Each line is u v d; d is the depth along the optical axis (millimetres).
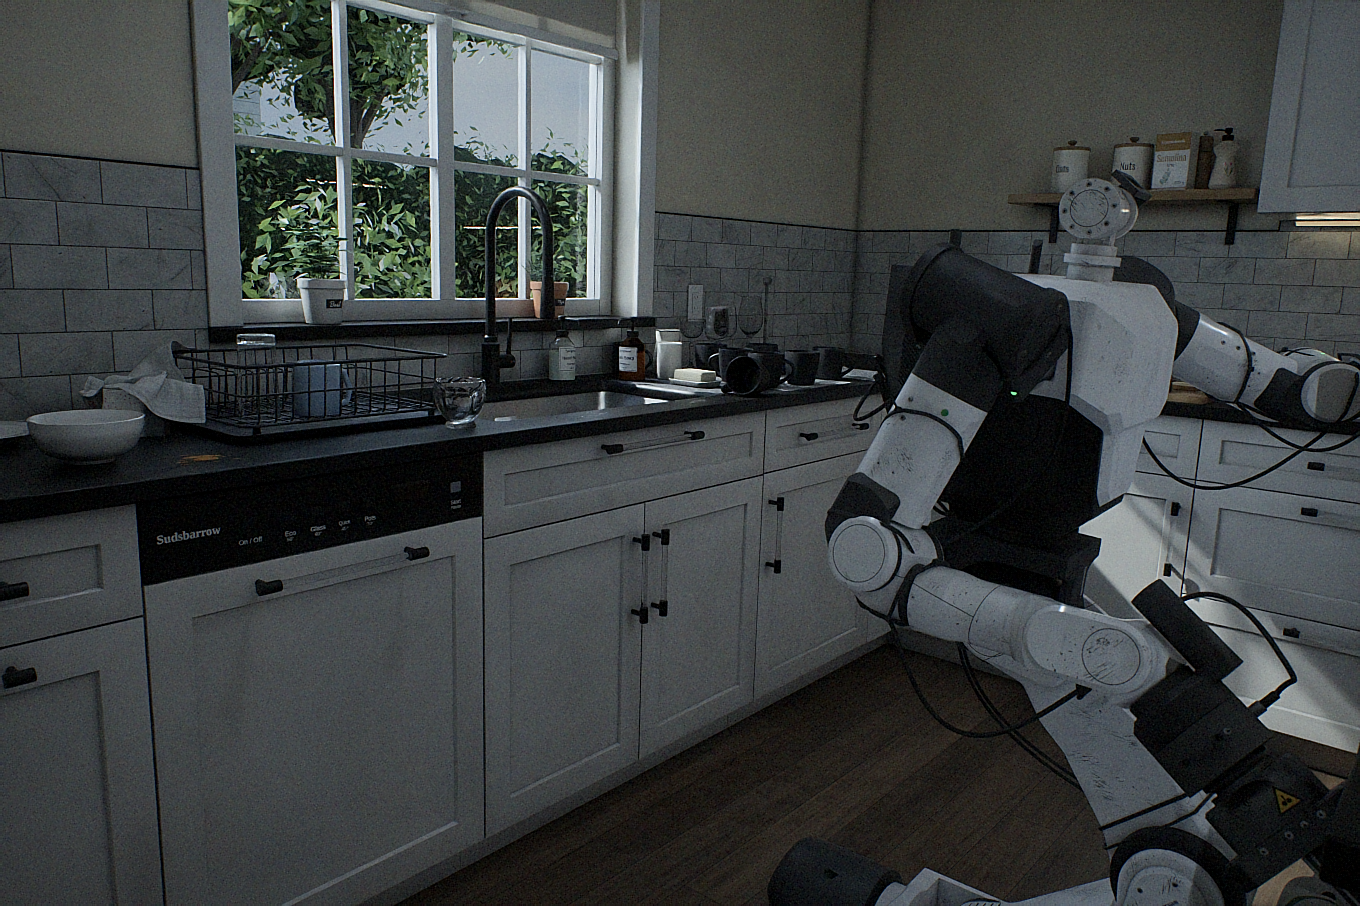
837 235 3743
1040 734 2728
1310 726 2504
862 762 2541
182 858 1500
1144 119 3147
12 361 1762
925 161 3639
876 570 1006
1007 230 3465
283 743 1610
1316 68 2556
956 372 1005
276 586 1508
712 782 2419
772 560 2616
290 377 2163
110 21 1811
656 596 2270
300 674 1616
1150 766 1153
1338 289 2862
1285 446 2467
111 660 1382
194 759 1492
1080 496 1137
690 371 2633
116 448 1441
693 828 2217
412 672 1786
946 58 3542
